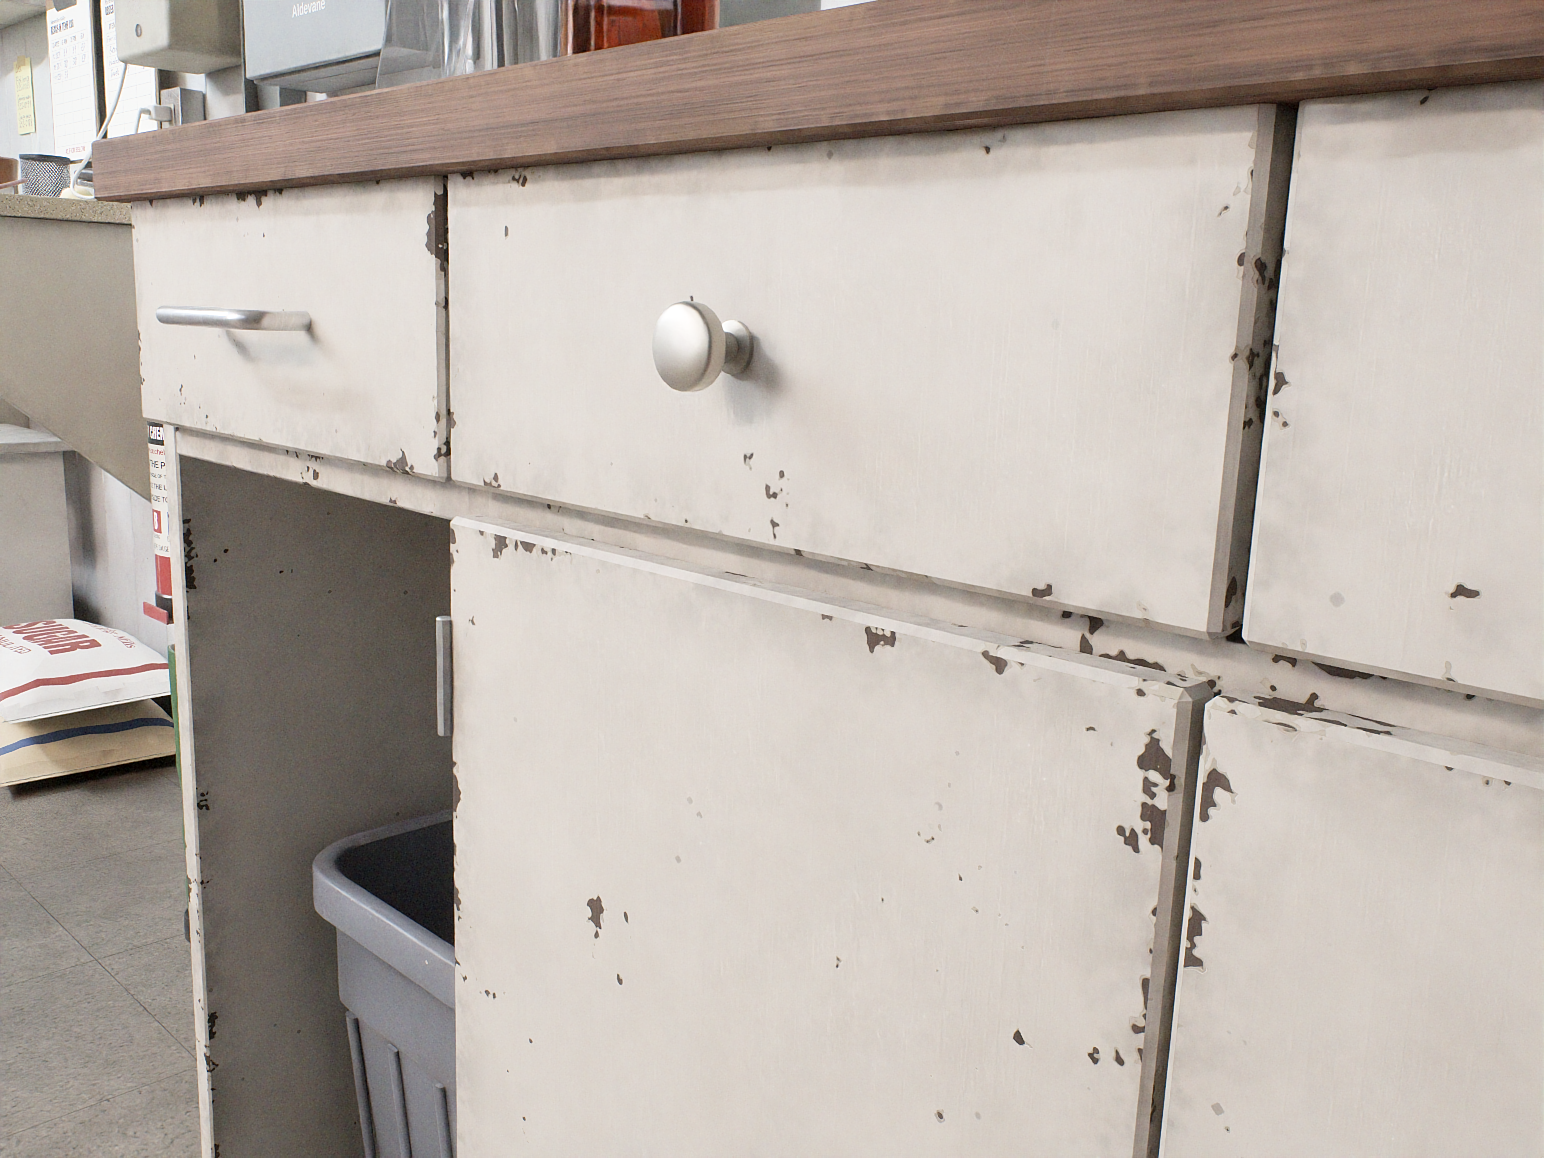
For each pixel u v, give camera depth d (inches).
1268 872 14.46
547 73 20.76
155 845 76.07
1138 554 15.17
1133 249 14.79
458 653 25.68
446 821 42.14
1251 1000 14.77
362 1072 39.15
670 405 20.56
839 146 17.60
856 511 18.12
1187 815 15.39
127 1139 49.59
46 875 71.67
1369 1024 13.86
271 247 29.32
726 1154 21.62
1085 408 15.44
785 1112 20.49
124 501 100.32
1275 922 14.47
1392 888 13.53
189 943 64.73
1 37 107.86
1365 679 14.27
